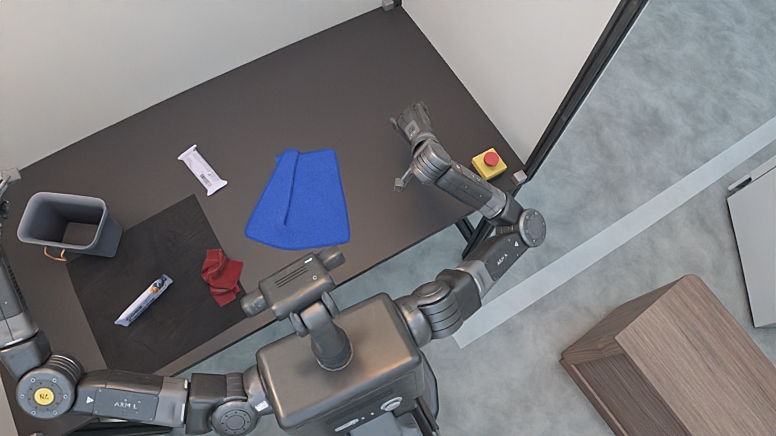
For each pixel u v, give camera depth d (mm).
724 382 1391
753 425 1346
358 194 1294
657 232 2163
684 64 2530
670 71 2507
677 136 2357
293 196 1284
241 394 881
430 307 943
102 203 1114
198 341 1140
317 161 1324
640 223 2176
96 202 1118
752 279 2021
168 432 1785
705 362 1412
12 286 742
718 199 2237
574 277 2074
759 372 1404
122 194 1272
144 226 1240
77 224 1232
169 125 1353
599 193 2225
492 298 2030
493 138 1370
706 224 2186
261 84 1412
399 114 1388
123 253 1212
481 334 1973
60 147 1309
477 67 1314
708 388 1384
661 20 2641
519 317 2004
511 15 1068
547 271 2079
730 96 2466
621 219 2180
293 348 894
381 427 1139
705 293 1492
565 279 2069
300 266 751
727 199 2209
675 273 2094
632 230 2162
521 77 1153
